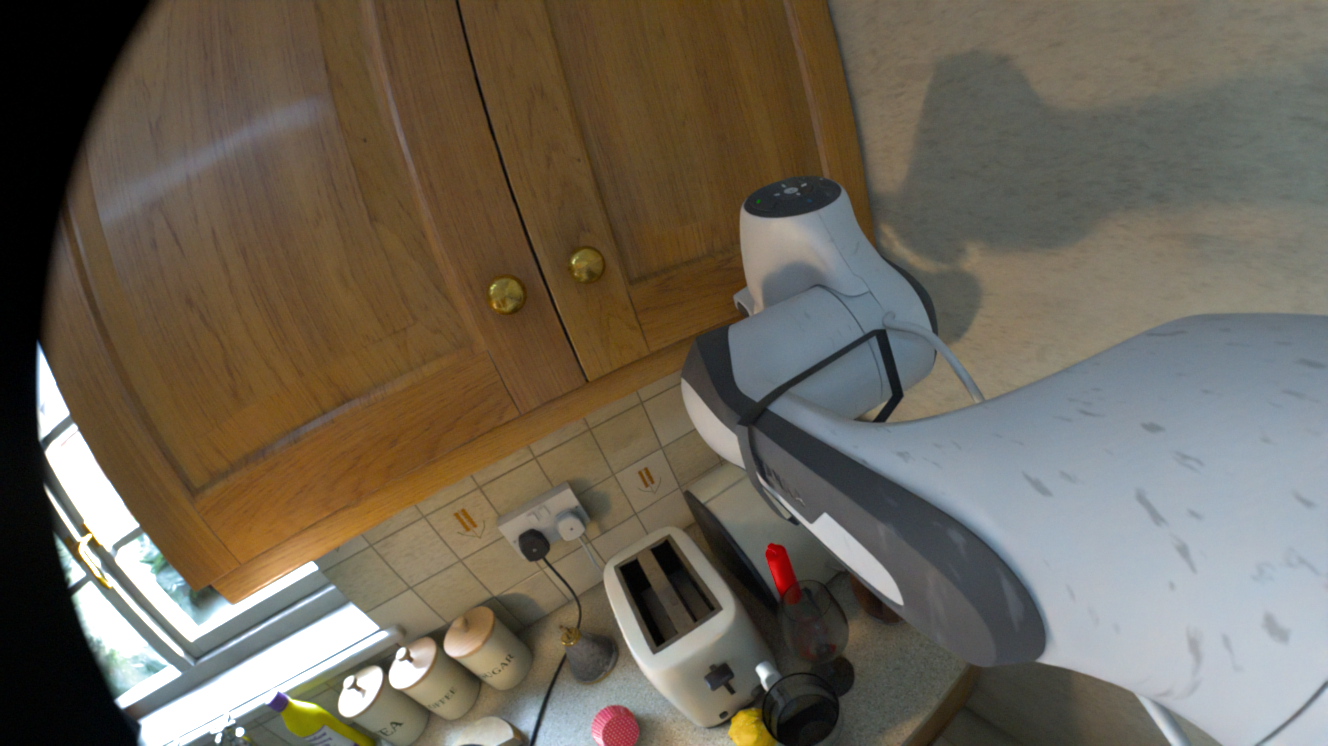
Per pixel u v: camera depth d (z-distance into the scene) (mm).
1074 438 71
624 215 355
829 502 112
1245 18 139
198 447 157
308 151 178
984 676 850
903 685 459
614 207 348
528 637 643
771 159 432
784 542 614
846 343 223
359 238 221
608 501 732
